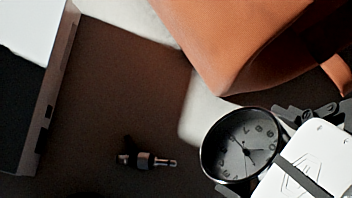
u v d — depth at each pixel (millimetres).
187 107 1196
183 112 1195
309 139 800
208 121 1192
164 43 1207
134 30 1212
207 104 1194
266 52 1160
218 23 1108
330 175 759
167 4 1143
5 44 1114
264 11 1103
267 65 1151
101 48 1212
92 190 1192
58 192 1195
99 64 1210
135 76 1205
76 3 1221
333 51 1136
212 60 1134
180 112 1195
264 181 810
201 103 1195
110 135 1199
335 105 833
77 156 1199
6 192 1200
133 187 1189
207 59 1142
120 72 1207
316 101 1185
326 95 1185
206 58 1142
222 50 1117
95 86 1207
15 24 1116
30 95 1105
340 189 729
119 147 1196
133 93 1203
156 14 1212
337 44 1174
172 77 1201
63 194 1194
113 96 1204
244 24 1103
